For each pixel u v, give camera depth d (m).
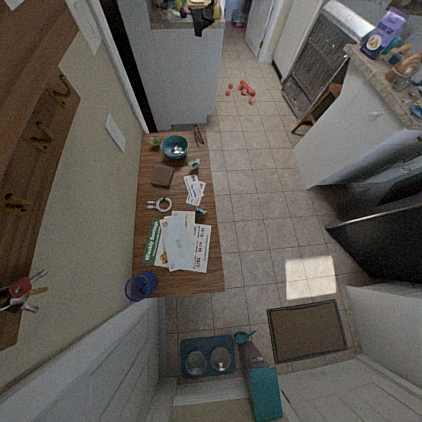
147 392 0.780
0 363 0.144
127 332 0.660
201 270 0.525
